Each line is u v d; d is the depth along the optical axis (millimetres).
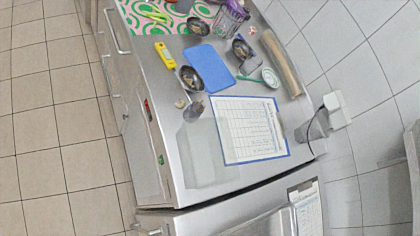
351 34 310
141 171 1000
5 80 1641
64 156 1489
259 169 577
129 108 1002
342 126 430
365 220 336
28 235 1355
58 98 1596
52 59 1686
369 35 235
